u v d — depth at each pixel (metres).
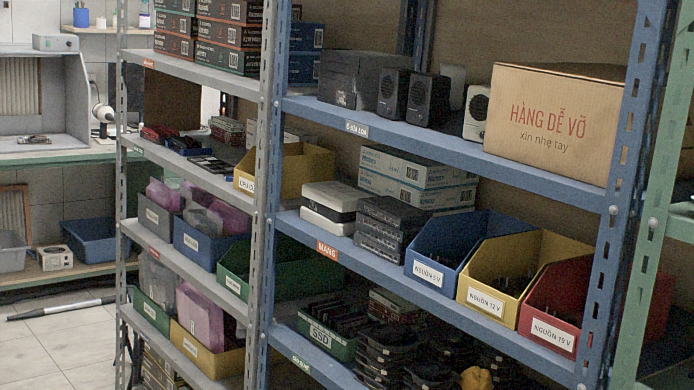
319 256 2.454
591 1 1.698
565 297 1.457
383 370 1.751
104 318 3.948
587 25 1.712
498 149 1.406
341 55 1.796
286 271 2.219
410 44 2.125
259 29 2.231
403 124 1.660
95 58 4.351
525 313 1.374
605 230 1.185
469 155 1.401
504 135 1.391
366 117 1.709
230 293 2.270
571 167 1.276
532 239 1.607
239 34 2.212
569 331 1.303
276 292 2.218
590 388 1.236
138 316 2.853
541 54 1.819
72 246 4.303
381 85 1.711
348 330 1.913
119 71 2.673
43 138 3.801
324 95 1.867
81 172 4.472
